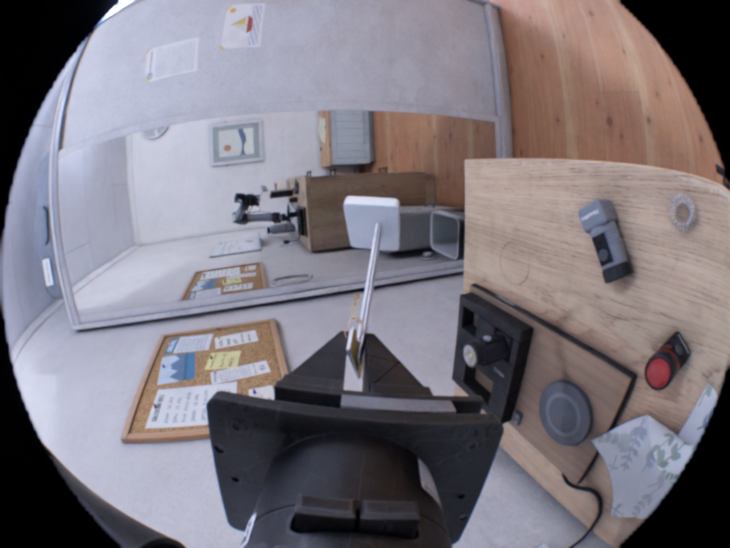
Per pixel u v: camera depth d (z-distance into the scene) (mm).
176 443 505
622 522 204
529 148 1305
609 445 261
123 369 733
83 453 390
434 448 100
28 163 766
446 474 102
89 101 742
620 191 249
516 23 1115
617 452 251
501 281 452
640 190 226
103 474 364
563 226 331
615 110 830
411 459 94
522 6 1029
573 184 306
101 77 731
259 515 68
